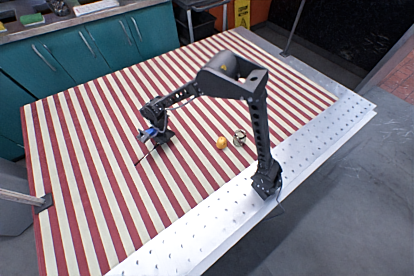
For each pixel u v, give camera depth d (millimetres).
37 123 900
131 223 640
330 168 1524
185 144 831
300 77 1117
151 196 695
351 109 963
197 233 623
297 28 2575
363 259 1158
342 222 1283
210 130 878
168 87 1059
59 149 814
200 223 641
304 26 2479
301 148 822
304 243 1208
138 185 719
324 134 868
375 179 1469
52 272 559
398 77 2232
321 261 1151
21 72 1104
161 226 635
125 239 611
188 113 942
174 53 1267
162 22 1412
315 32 2401
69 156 794
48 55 1127
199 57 1239
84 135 859
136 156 795
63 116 927
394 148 1640
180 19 1846
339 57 2316
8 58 1028
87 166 766
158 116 698
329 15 2168
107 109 956
